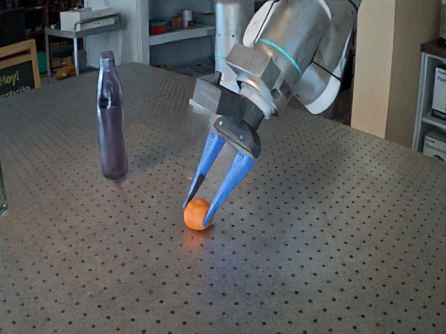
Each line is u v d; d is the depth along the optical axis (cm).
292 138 103.2
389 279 55.1
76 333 46.5
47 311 49.3
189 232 67.2
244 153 64.2
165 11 352.5
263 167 88.6
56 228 67.0
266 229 67.9
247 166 64.2
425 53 206.9
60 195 77.2
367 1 170.9
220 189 65.1
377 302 51.1
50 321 47.7
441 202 73.7
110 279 56.2
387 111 178.2
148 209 73.4
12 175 84.6
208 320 49.9
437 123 212.4
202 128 109.2
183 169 87.7
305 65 66.5
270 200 76.3
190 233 67.0
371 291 53.2
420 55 207.4
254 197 77.3
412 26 186.4
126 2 289.1
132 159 92.2
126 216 71.2
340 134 106.1
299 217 71.0
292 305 52.0
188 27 317.8
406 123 208.6
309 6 64.0
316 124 112.5
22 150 97.4
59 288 53.6
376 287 53.9
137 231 67.2
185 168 88.1
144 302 52.5
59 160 91.8
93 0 328.5
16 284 53.2
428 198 75.4
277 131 107.4
